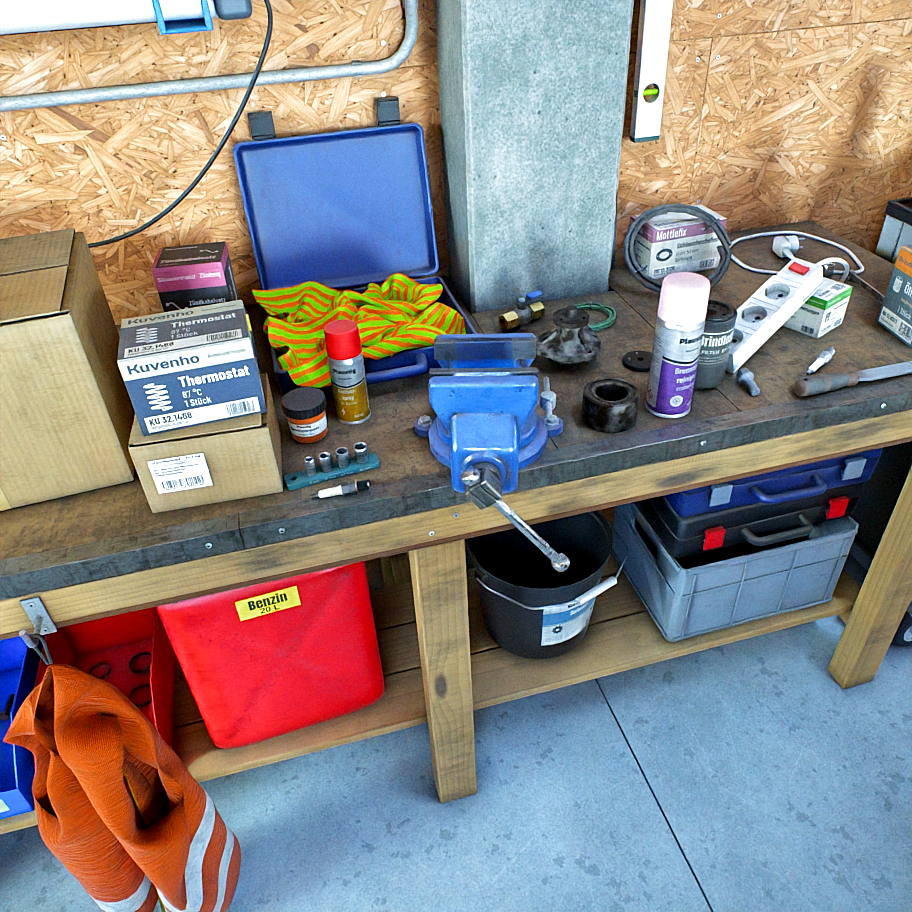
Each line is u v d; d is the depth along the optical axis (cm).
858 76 152.7
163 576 96.9
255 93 126.0
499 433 86.7
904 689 172.9
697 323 101.3
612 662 155.9
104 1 97.6
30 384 91.3
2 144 120.7
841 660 172.0
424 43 128.3
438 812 154.7
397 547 104.8
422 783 159.8
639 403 113.7
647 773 159.4
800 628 188.0
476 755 164.4
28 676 144.3
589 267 141.4
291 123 130.1
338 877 145.3
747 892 140.1
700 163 154.7
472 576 176.9
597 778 159.0
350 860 147.7
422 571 114.6
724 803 153.6
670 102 145.6
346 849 149.5
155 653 145.9
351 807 156.3
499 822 152.5
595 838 149.1
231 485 98.0
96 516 98.1
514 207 130.6
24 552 93.2
